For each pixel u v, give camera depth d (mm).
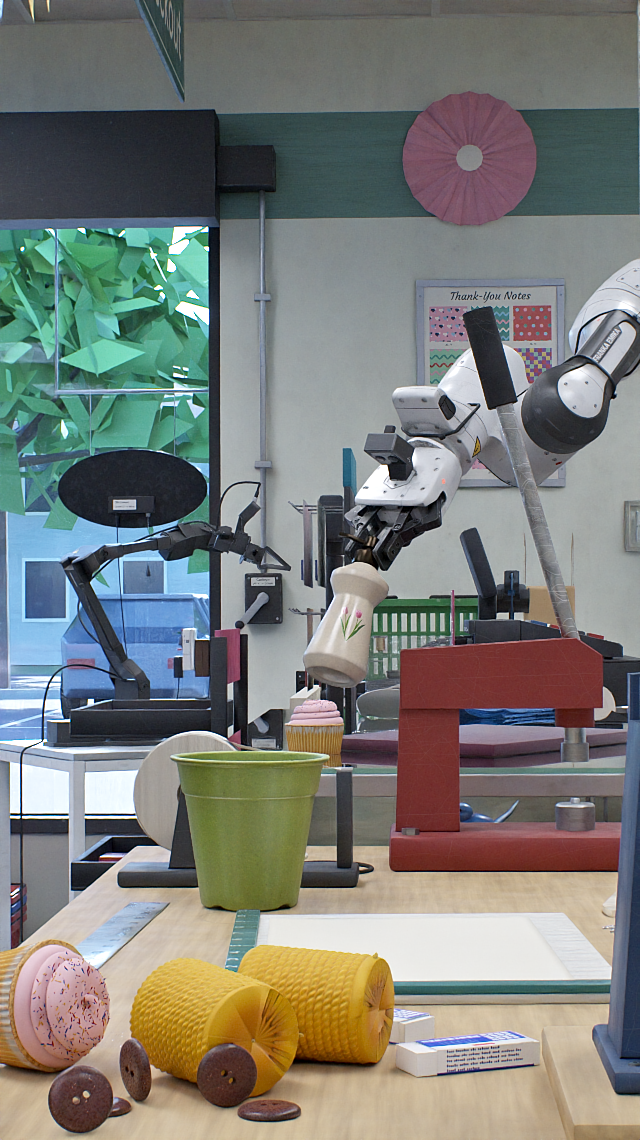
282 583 6239
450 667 1776
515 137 6206
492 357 1794
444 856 1741
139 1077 920
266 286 6257
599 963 1244
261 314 6224
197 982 947
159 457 6402
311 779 1524
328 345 6246
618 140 6224
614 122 6225
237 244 6263
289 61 6267
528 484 1797
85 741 4498
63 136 6139
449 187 6212
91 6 6148
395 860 1743
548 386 2451
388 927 1389
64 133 6139
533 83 6237
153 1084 961
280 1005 940
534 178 6231
